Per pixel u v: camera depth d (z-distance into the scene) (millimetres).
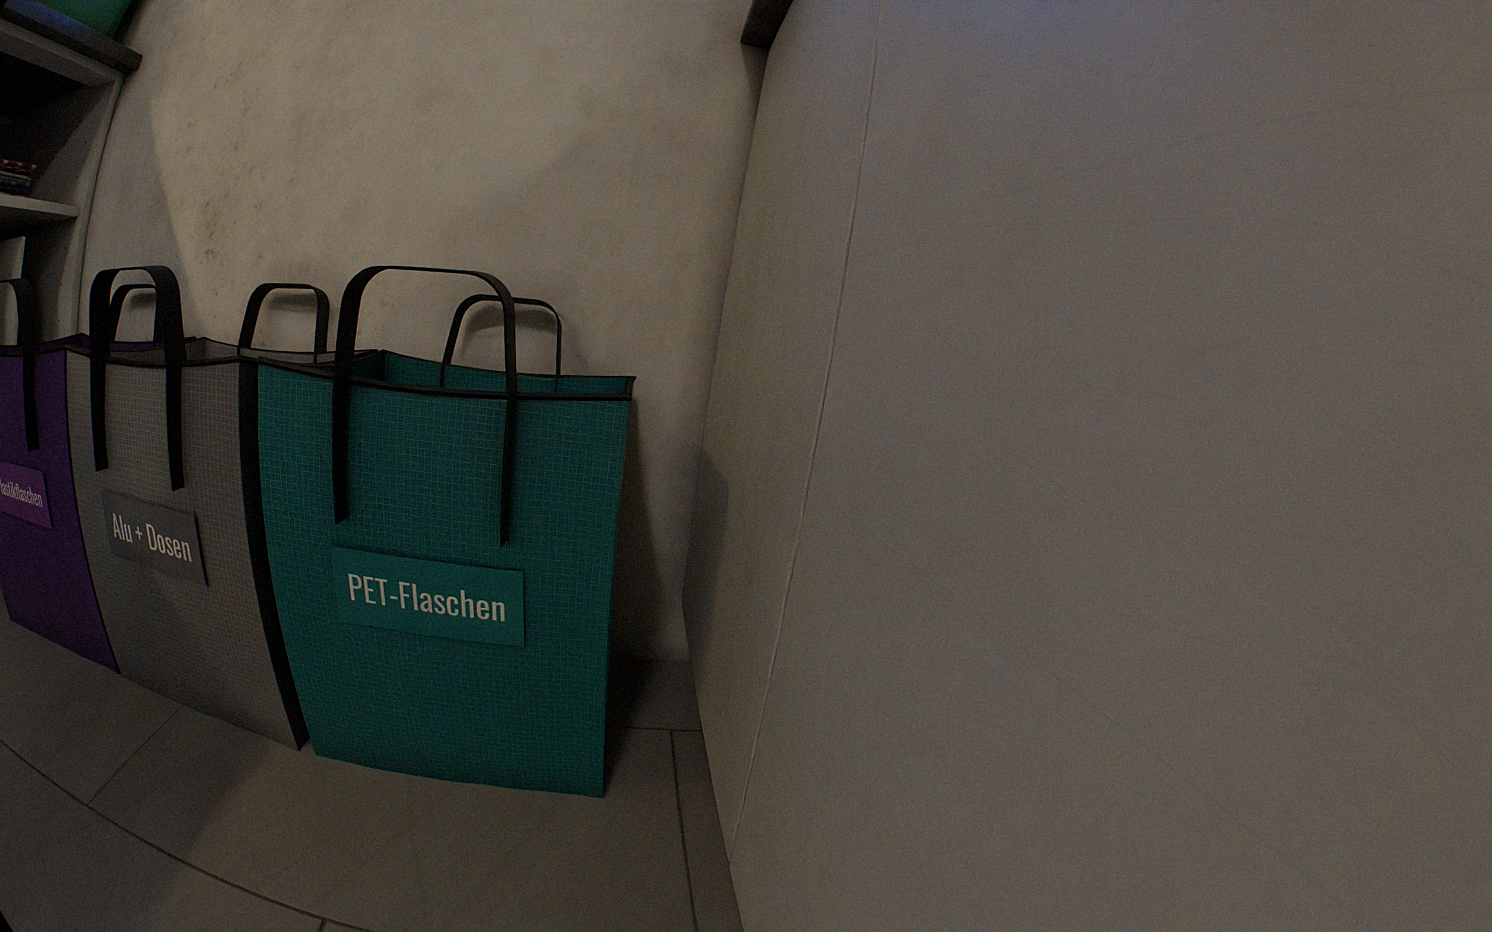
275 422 302
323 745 362
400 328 546
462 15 461
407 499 344
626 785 465
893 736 138
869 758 149
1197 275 63
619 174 564
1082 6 78
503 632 379
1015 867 80
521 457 361
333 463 307
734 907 340
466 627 371
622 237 583
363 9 418
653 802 449
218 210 433
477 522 360
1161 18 59
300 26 395
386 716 372
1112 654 74
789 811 207
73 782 146
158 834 178
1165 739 59
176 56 327
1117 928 52
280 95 419
